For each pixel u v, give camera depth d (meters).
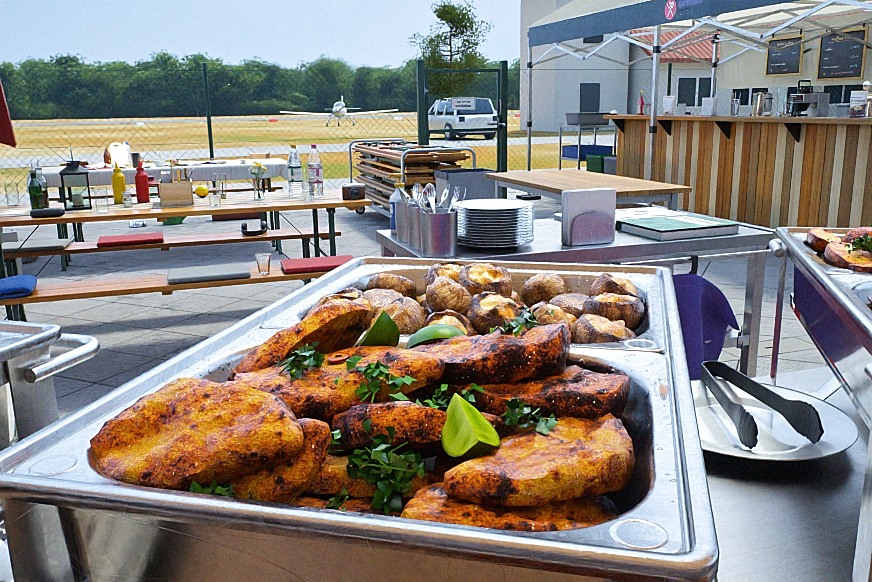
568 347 0.510
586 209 2.351
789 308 4.804
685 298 2.447
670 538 0.317
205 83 9.037
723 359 3.883
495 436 0.422
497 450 0.409
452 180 6.647
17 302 3.402
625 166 8.693
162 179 4.102
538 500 0.383
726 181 7.102
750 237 2.505
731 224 2.498
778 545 0.708
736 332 2.640
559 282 0.780
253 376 0.509
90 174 6.546
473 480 0.381
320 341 0.542
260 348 0.536
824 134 5.977
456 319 0.640
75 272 6.227
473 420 0.424
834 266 0.851
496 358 0.493
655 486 0.361
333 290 0.760
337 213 9.385
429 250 2.213
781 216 6.486
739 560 0.686
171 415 0.416
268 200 4.294
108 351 4.180
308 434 0.395
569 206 2.330
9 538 0.389
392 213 2.606
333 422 0.466
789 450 0.867
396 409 0.441
